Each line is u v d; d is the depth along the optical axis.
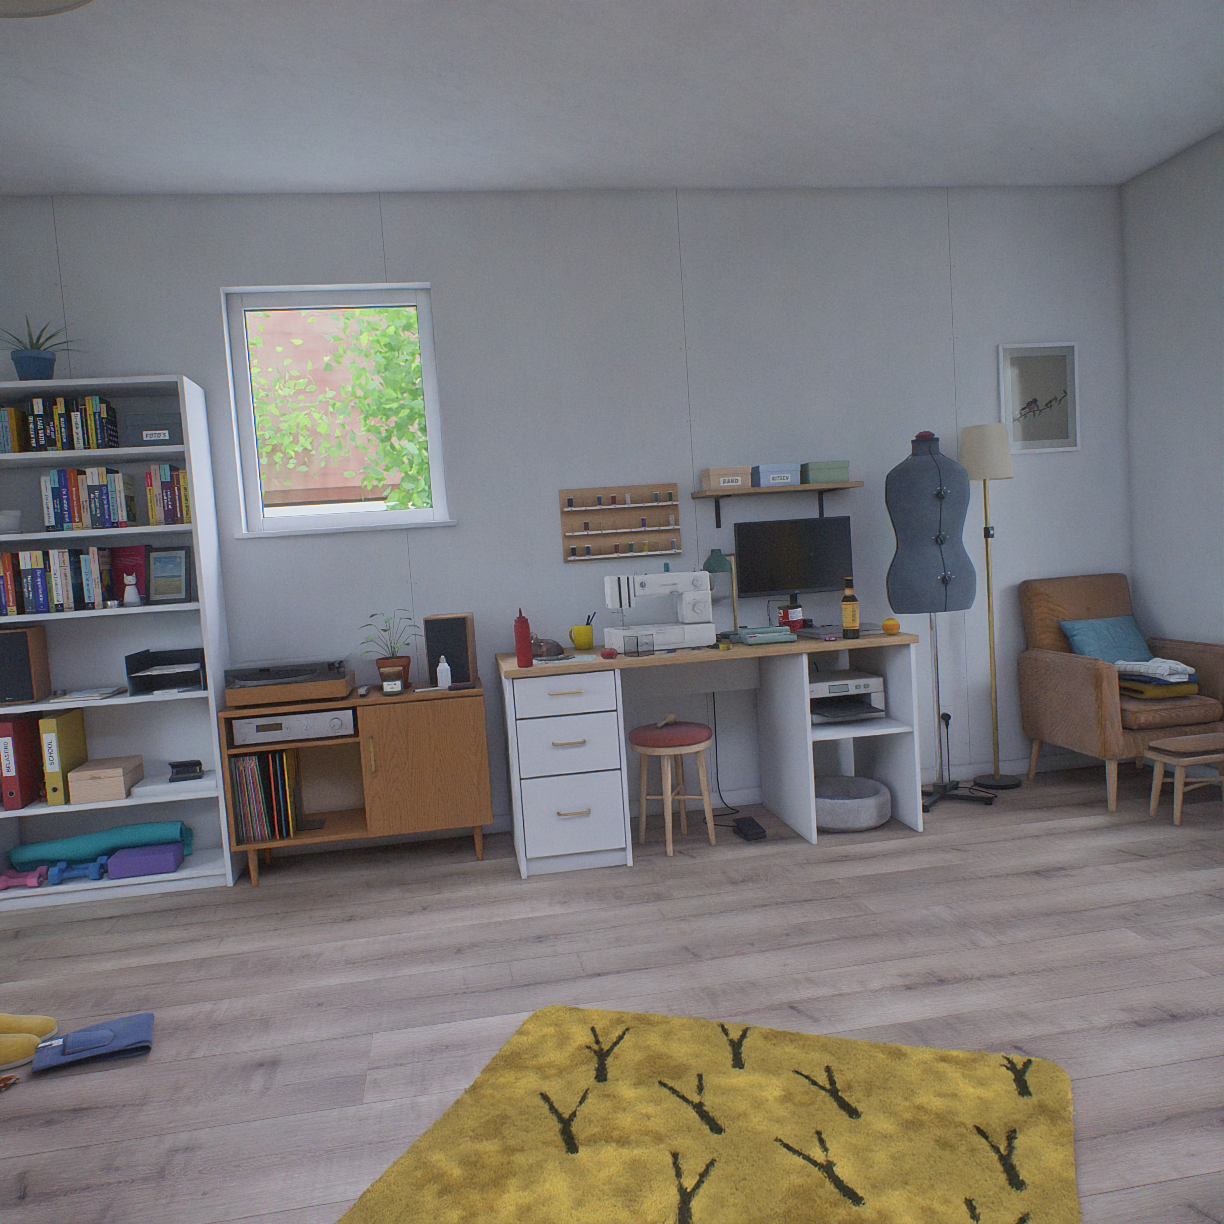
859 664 4.173
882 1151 1.820
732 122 3.462
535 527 4.076
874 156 3.866
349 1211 1.756
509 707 3.466
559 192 4.006
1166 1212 1.631
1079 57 3.146
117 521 3.594
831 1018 2.357
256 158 3.496
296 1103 2.141
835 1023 2.332
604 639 4.152
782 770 3.963
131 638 3.826
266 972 2.848
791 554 4.095
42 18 2.543
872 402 4.278
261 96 3.040
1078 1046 2.159
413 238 3.926
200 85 2.946
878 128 3.598
